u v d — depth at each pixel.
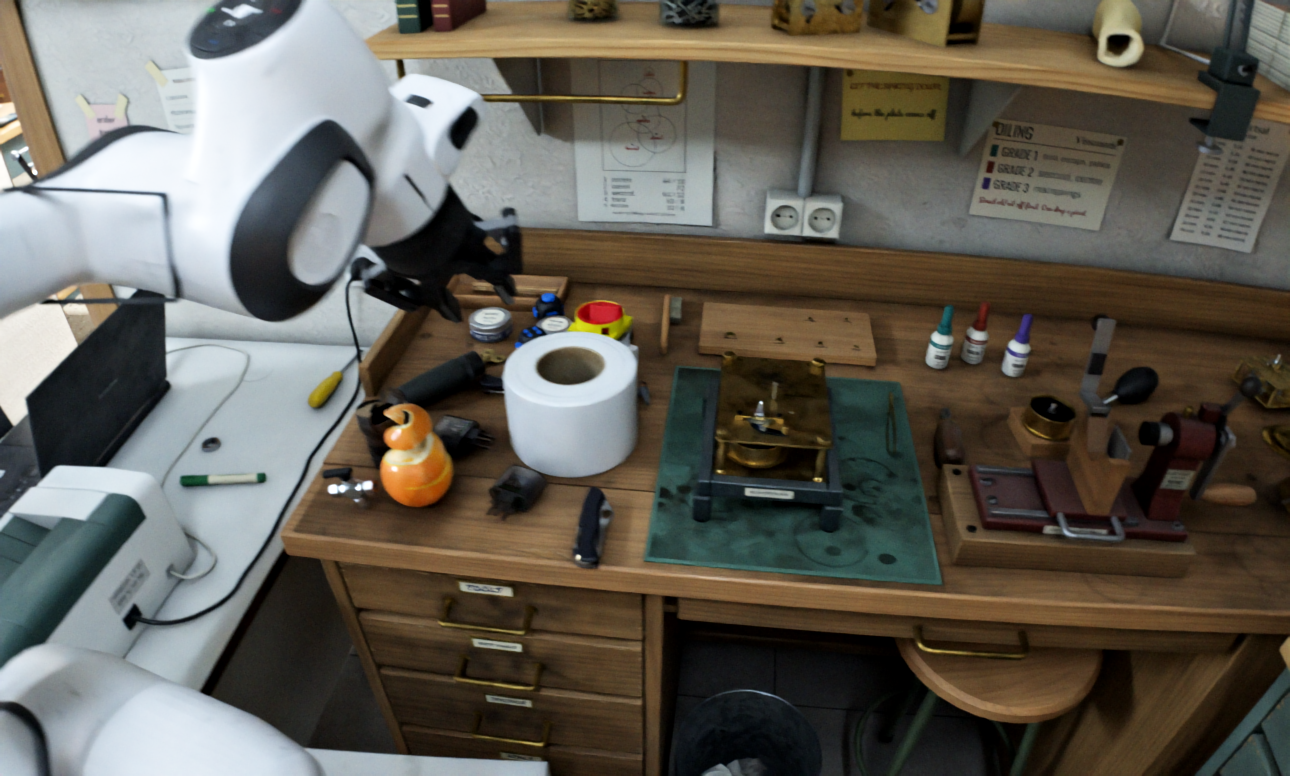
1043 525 0.797
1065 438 0.953
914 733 1.182
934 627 0.865
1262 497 0.896
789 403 0.874
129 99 1.214
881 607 0.813
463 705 1.090
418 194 0.503
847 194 1.185
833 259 1.227
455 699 1.083
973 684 1.044
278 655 1.139
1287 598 0.770
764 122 1.135
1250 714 0.790
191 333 1.509
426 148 0.500
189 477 1.155
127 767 0.404
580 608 0.921
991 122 0.965
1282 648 0.722
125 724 0.421
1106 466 0.748
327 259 0.424
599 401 0.879
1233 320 1.183
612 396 0.887
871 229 1.214
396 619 0.989
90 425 1.122
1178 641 0.837
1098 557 0.794
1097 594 0.788
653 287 1.299
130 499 0.915
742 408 0.867
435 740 1.165
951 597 0.794
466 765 0.817
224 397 1.337
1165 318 1.202
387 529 0.872
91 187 0.399
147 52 1.160
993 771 1.563
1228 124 0.792
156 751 0.410
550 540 0.860
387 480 0.858
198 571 1.029
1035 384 1.086
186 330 1.506
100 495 0.917
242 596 0.997
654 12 0.979
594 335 0.983
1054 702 1.014
